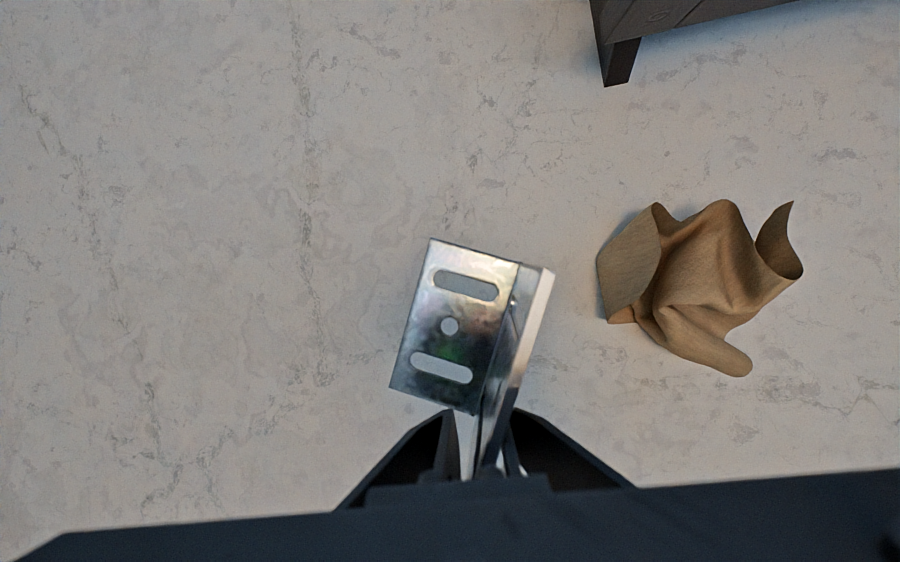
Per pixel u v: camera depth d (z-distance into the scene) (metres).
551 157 0.311
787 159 0.290
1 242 0.375
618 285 0.270
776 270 0.239
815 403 0.288
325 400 0.335
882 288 0.282
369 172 0.329
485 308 0.154
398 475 0.094
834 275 0.286
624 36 0.247
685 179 0.299
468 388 0.157
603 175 0.306
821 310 0.287
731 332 0.295
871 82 0.283
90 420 0.364
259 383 0.343
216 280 0.347
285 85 0.338
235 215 0.345
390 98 0.327
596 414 0.308
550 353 0.312
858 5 0.283
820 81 0.287
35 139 0.370
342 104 0.332
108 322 0.361
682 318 0.258
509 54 0.315
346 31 0.331
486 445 0.085
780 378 0.291
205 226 0.348
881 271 0.282
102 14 0.360
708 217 0.268
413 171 0.325
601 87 0.306
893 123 0.281
